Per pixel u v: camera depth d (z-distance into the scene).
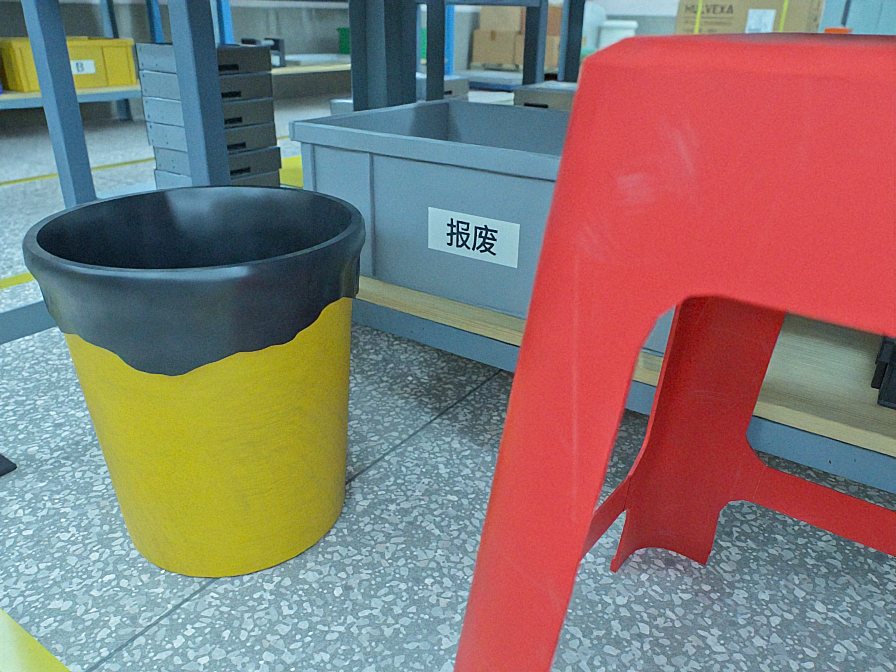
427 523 0.703
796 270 0.212
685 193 0.227
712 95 0.215
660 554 0.669
